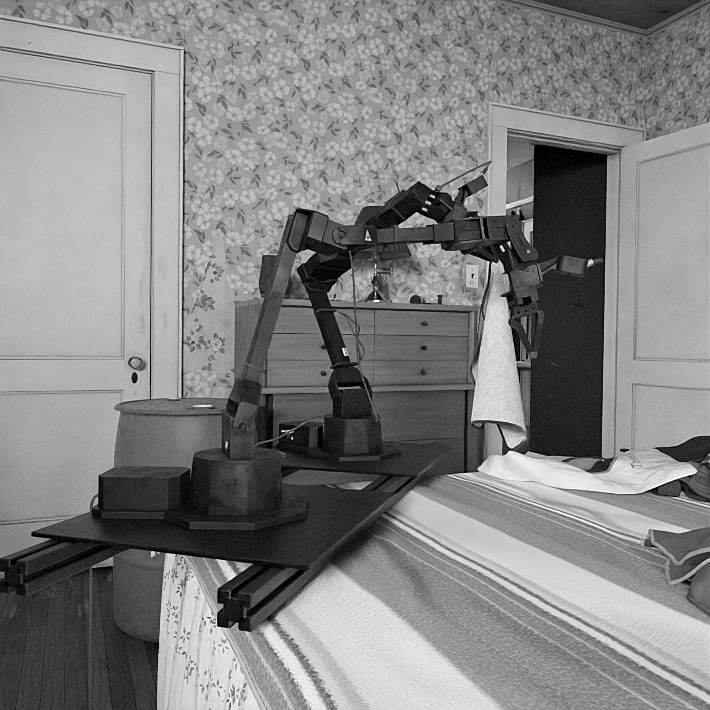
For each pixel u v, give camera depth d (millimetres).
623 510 1201
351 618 728
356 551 949
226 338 2925
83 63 2685
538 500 1270
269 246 2991
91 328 2722
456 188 3359
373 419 1444
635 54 3794
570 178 4360
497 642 667
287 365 2588
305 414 2606
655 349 3572
